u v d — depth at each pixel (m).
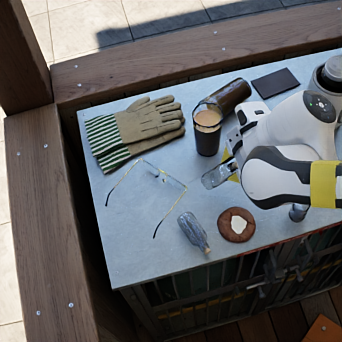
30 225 1.014
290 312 1.834
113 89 1.209
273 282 1.299
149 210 1.037
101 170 1.099
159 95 1.204
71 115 1.278
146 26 2.756
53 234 0.999
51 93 1.203
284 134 0.738
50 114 1.173
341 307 1.824
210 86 1.209
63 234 0.998
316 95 0.713
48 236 0.998
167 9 2.827
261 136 0.785
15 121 1.171
